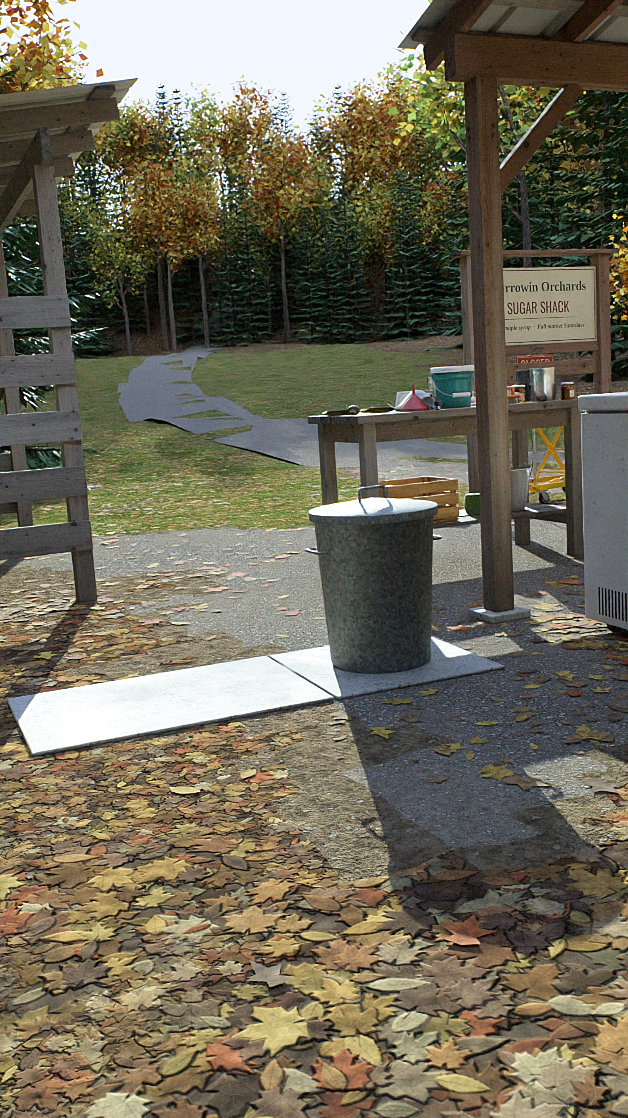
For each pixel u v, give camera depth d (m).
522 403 5.055
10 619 4.644
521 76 3.771
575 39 3.837
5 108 4.527
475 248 3.835
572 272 6.987
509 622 3.958
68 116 4.583
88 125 5.057
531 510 5.376
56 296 4.709
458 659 3.447
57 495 4.824
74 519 4.888
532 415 5.137
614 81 3.926
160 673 3.516
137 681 3.435
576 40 3.844
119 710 3.123
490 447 3.915
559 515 5.417
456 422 4.976
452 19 3.684
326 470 5.245
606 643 3.556
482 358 3.883
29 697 3.328
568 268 6.971
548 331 6.973
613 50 3.907
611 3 3.636
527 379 5.362
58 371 4.755
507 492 3.970
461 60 3.671
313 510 3.416
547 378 5.213
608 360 7.152
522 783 2.382
